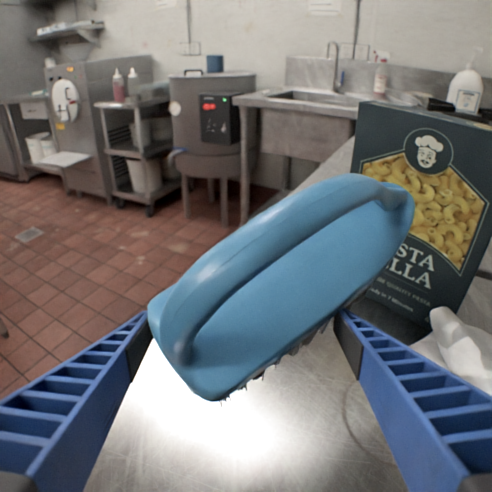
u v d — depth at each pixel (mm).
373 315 315
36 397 81
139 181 2412
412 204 167
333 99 1780
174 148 1958
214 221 2376
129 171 2659
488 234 221
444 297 269
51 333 1482
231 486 188
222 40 2122
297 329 128
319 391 247
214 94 1682
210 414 234
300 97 1874
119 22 2440
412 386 86
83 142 2352
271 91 1776
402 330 296
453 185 229
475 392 75
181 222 2376
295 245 94
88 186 2583
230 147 1960
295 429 221
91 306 1647
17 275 1869
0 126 2827
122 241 2174
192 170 2059
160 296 136
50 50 2975
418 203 258
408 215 162
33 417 72
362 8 1595
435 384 86
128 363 114
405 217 161
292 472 194
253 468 198
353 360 117
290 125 1547
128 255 2034
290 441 213
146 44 2433
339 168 671
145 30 2368
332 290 136
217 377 119
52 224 2409
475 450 59
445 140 220
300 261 142
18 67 2762
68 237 2242
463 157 215
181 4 2112
